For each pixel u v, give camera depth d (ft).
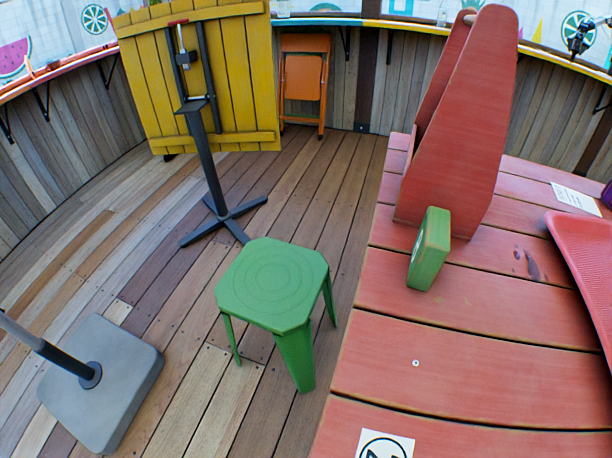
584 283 0.943
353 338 0.881
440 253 0.835
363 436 0.651
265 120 3.706
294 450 2.321
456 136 0.897
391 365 0.805
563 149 5.559
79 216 5.159
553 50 4.165
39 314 3.316
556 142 5.544
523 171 1.662
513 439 0.577
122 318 3.412
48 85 3.835
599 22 2.908
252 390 2.796
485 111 0.792
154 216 5.060
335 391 0.761
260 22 2.794
